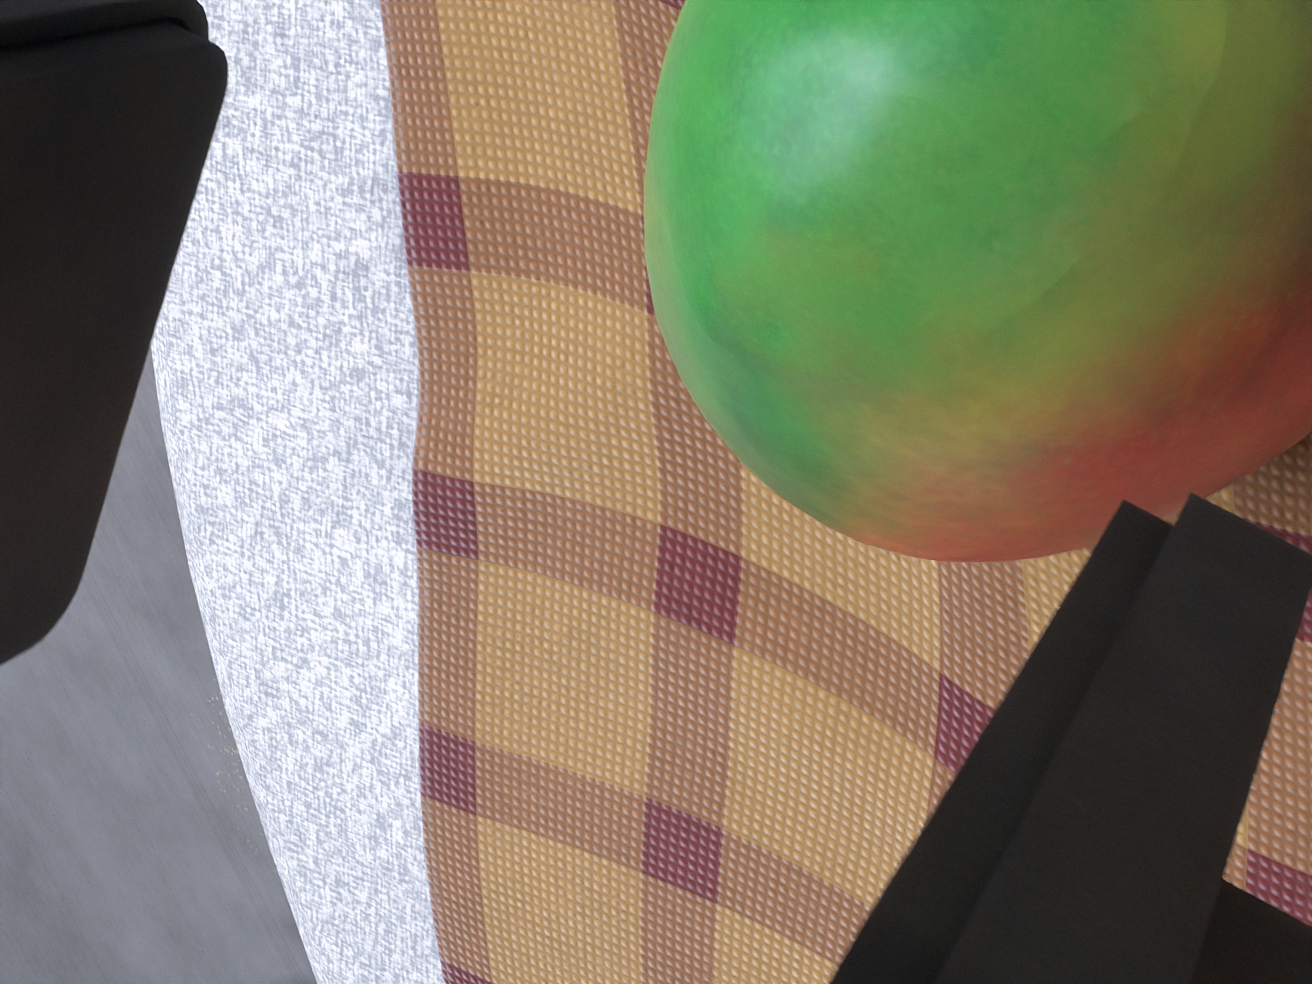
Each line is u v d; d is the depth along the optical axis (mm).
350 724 333
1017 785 56
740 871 292
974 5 142
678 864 299
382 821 335
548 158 274
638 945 309
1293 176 149
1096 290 149
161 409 341
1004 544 183
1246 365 160
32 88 78
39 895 2046
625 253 271
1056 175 143
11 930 2098
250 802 1799
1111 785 55
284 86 299
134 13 86
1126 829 53
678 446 275
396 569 316
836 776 276
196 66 88
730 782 288
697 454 274
